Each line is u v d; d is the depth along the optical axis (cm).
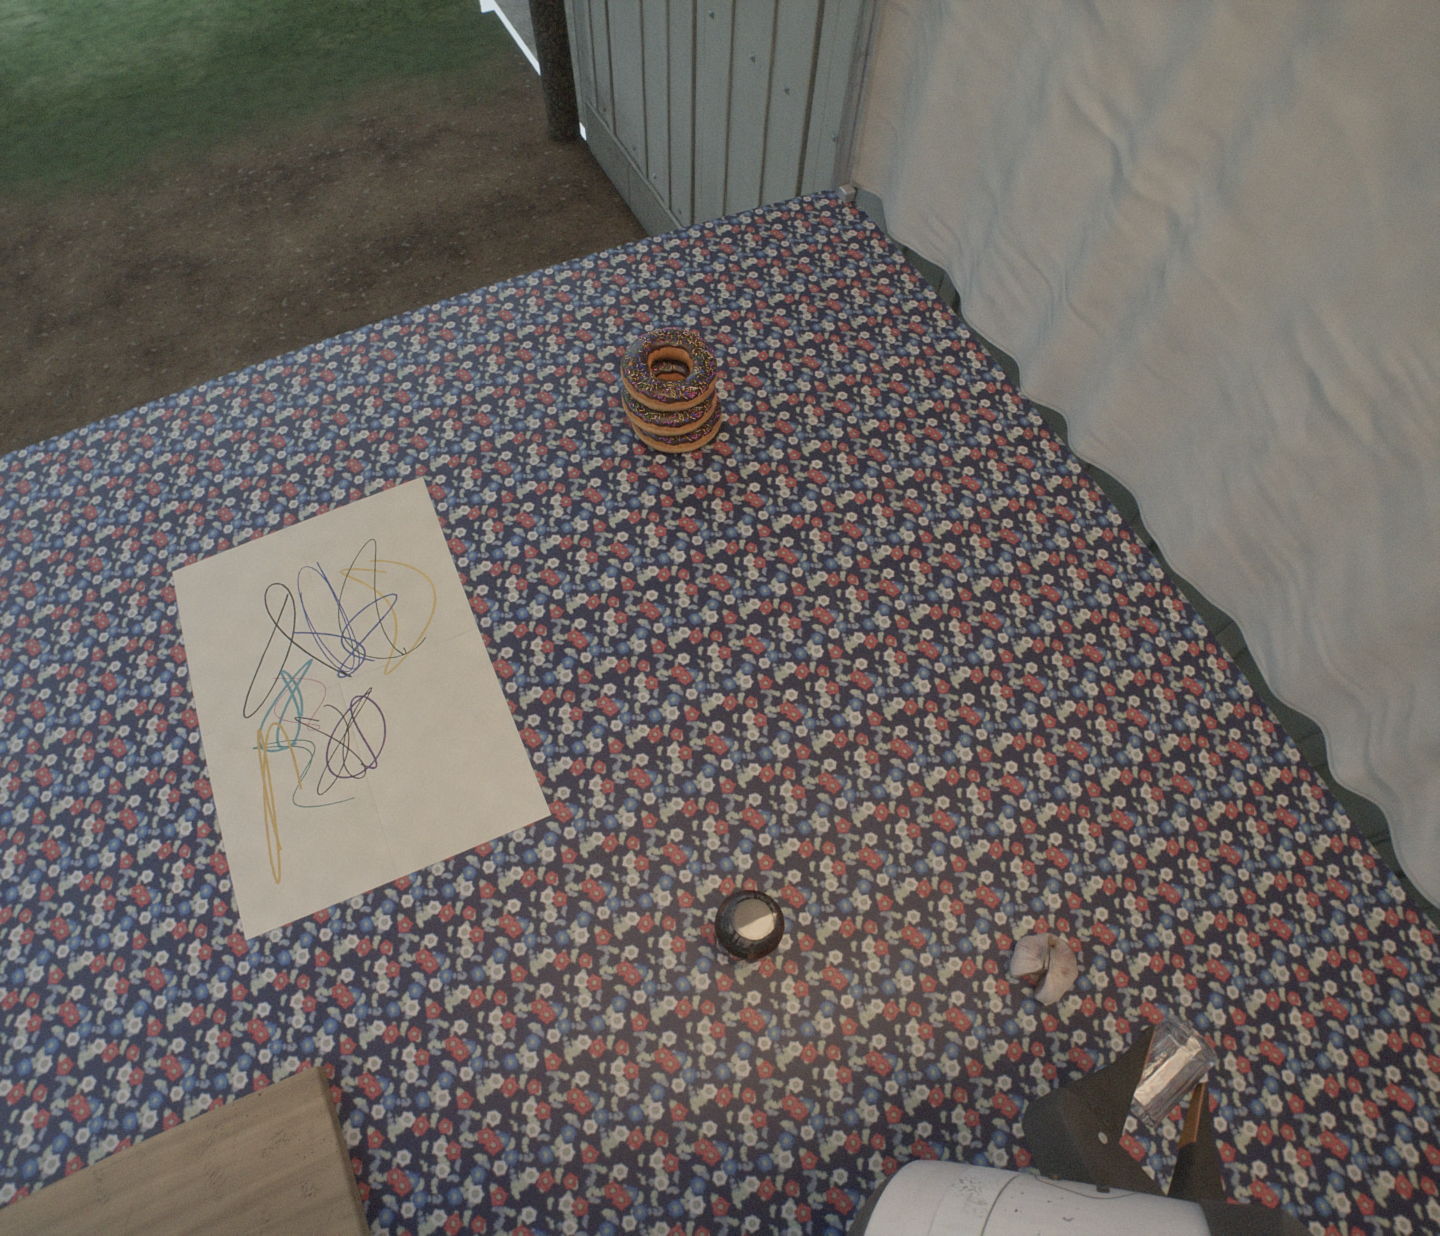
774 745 80.6
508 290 109.3
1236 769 79.8
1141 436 89.7
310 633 85.1
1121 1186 39.6
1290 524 75.1
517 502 93.2
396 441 97.1
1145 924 72.8
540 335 105.4
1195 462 83.0
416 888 73.4
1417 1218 61.9
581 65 229.5
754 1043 68.0
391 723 80.8
